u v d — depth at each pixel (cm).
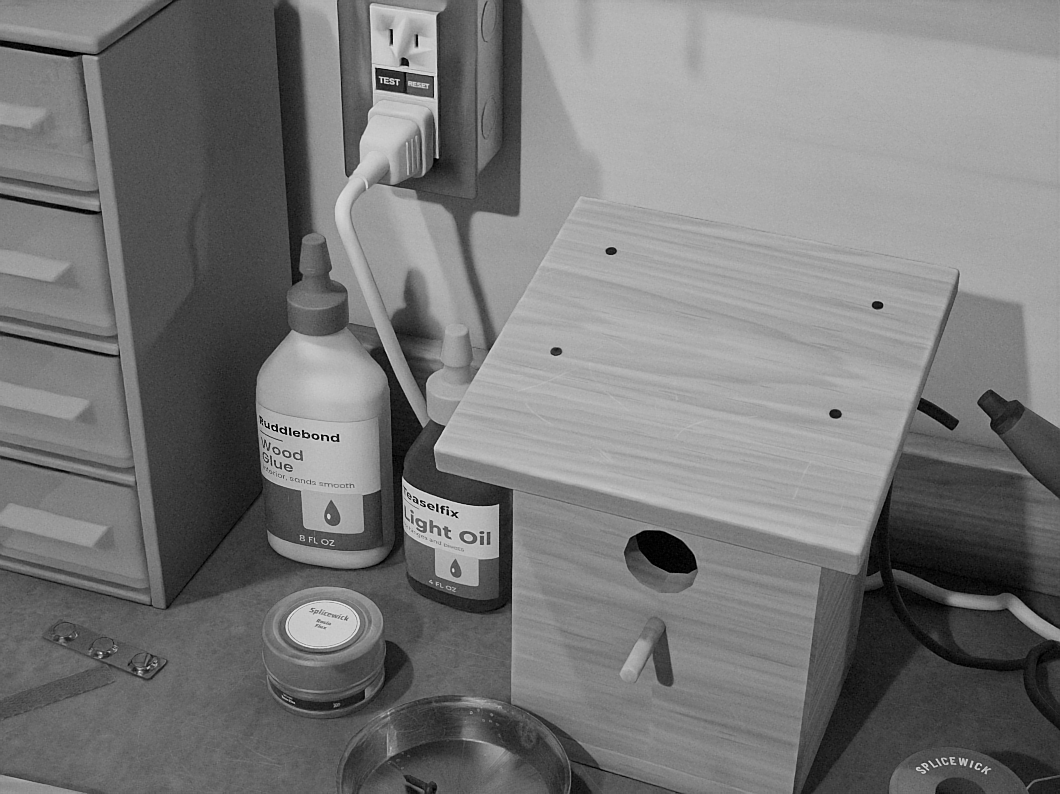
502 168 93.0
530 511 75.9
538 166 92.3
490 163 93.1
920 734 84.3
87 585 92.0
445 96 86.1
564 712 81.2
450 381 85.3
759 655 75.2
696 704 77.9
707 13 85.0
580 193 92.3
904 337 73.8
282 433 89.8
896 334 74.0
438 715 82.1
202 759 82.5
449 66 85.2
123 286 81.0
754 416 71.3
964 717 85.3
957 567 93.7
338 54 92.8
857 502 67.9
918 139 84.8
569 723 81.4
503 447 71.2
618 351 74.5
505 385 73.6
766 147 87.6
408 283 98.7
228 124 87.4
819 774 82.1
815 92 85.3
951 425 76.3
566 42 88.2
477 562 89.2
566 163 91.7
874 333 74.1
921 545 93.8
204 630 89.9
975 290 87.8
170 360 86.3
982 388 90.4
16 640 89.1
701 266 77.7
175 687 86.4
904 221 87.2
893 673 87.8
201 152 85.3
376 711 85.2
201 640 89.2
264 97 90.5
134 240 80.9
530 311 76.5
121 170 78.6
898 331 74.1
